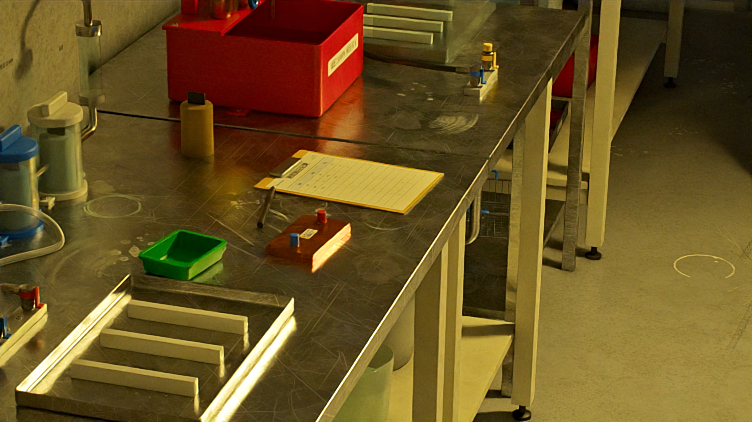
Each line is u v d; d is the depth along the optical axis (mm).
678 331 4088
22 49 2575
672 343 4033
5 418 1993
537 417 3723
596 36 5021
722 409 3765
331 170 2660
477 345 3577
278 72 2853
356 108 2913
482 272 3933
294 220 2499
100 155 2710
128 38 3209
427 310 2765
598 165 4334
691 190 4847
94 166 2670
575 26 3331
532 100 3004
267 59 2850
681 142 5172
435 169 2678
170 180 2625
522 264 3573
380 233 2463
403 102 2942
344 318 2227
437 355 2790
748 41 6036
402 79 3045
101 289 2292
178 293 2277
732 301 4233
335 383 2076
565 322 4120
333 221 2468
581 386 3846
